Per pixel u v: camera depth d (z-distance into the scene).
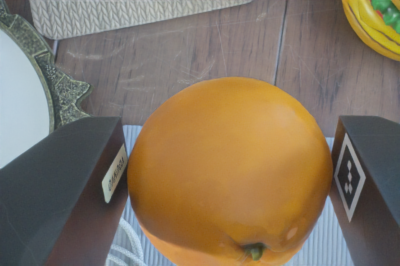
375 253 0.073
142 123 0.267
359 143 0.085
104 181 0.086
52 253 0.062
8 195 0.074
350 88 0.267
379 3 0.215
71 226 0.069
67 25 0.268
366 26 0.245
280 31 0.271
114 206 0.095
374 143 0.085
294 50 0.270
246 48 0.270
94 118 0.099
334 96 0.267
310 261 0.255
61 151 0.087
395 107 0.266
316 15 0.271
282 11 0.272
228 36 0.271
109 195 0.090
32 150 0.087
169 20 0.272
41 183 0.077
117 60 0.271
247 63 0.270
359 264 0.082
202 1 0.268
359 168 0.081
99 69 0.271
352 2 0.246
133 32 0.272
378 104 0.266
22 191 0.075
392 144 0.084
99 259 0.084
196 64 0.270
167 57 0.271
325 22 0.271
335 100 0.267
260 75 0.269
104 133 0.093
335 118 0.266
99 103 0.269
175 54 0.271
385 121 0.093
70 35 0.268
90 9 0.269
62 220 0.067
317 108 0.267
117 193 0.097
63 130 0.095
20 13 0.274
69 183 0.076
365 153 0.081
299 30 0.271
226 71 0.269
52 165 0.082
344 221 0.092
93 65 0.271
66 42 0.272
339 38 0.270
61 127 0.096
